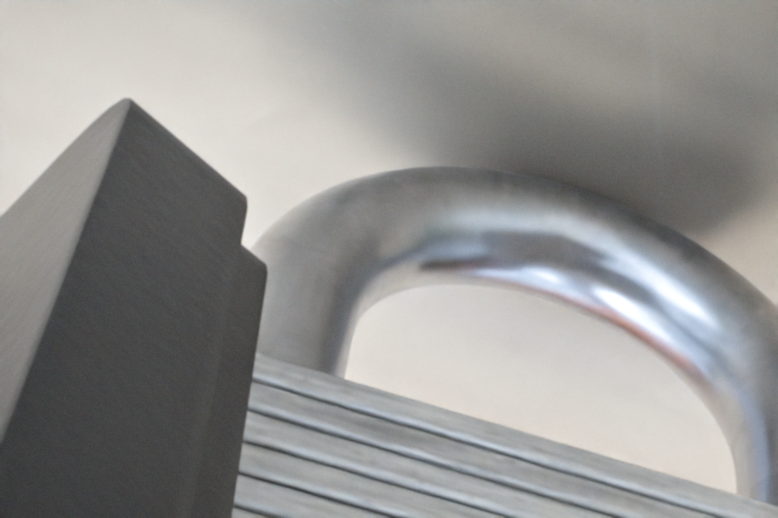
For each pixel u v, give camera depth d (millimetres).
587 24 99
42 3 101
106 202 53
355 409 71
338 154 106
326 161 106
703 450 117
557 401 115
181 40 102
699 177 104
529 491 71
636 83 101
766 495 90
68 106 105
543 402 116
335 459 68
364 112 104
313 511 66
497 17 99
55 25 102
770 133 102
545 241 100
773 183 104
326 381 71
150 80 104
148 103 105
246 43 102
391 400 72
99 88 104
